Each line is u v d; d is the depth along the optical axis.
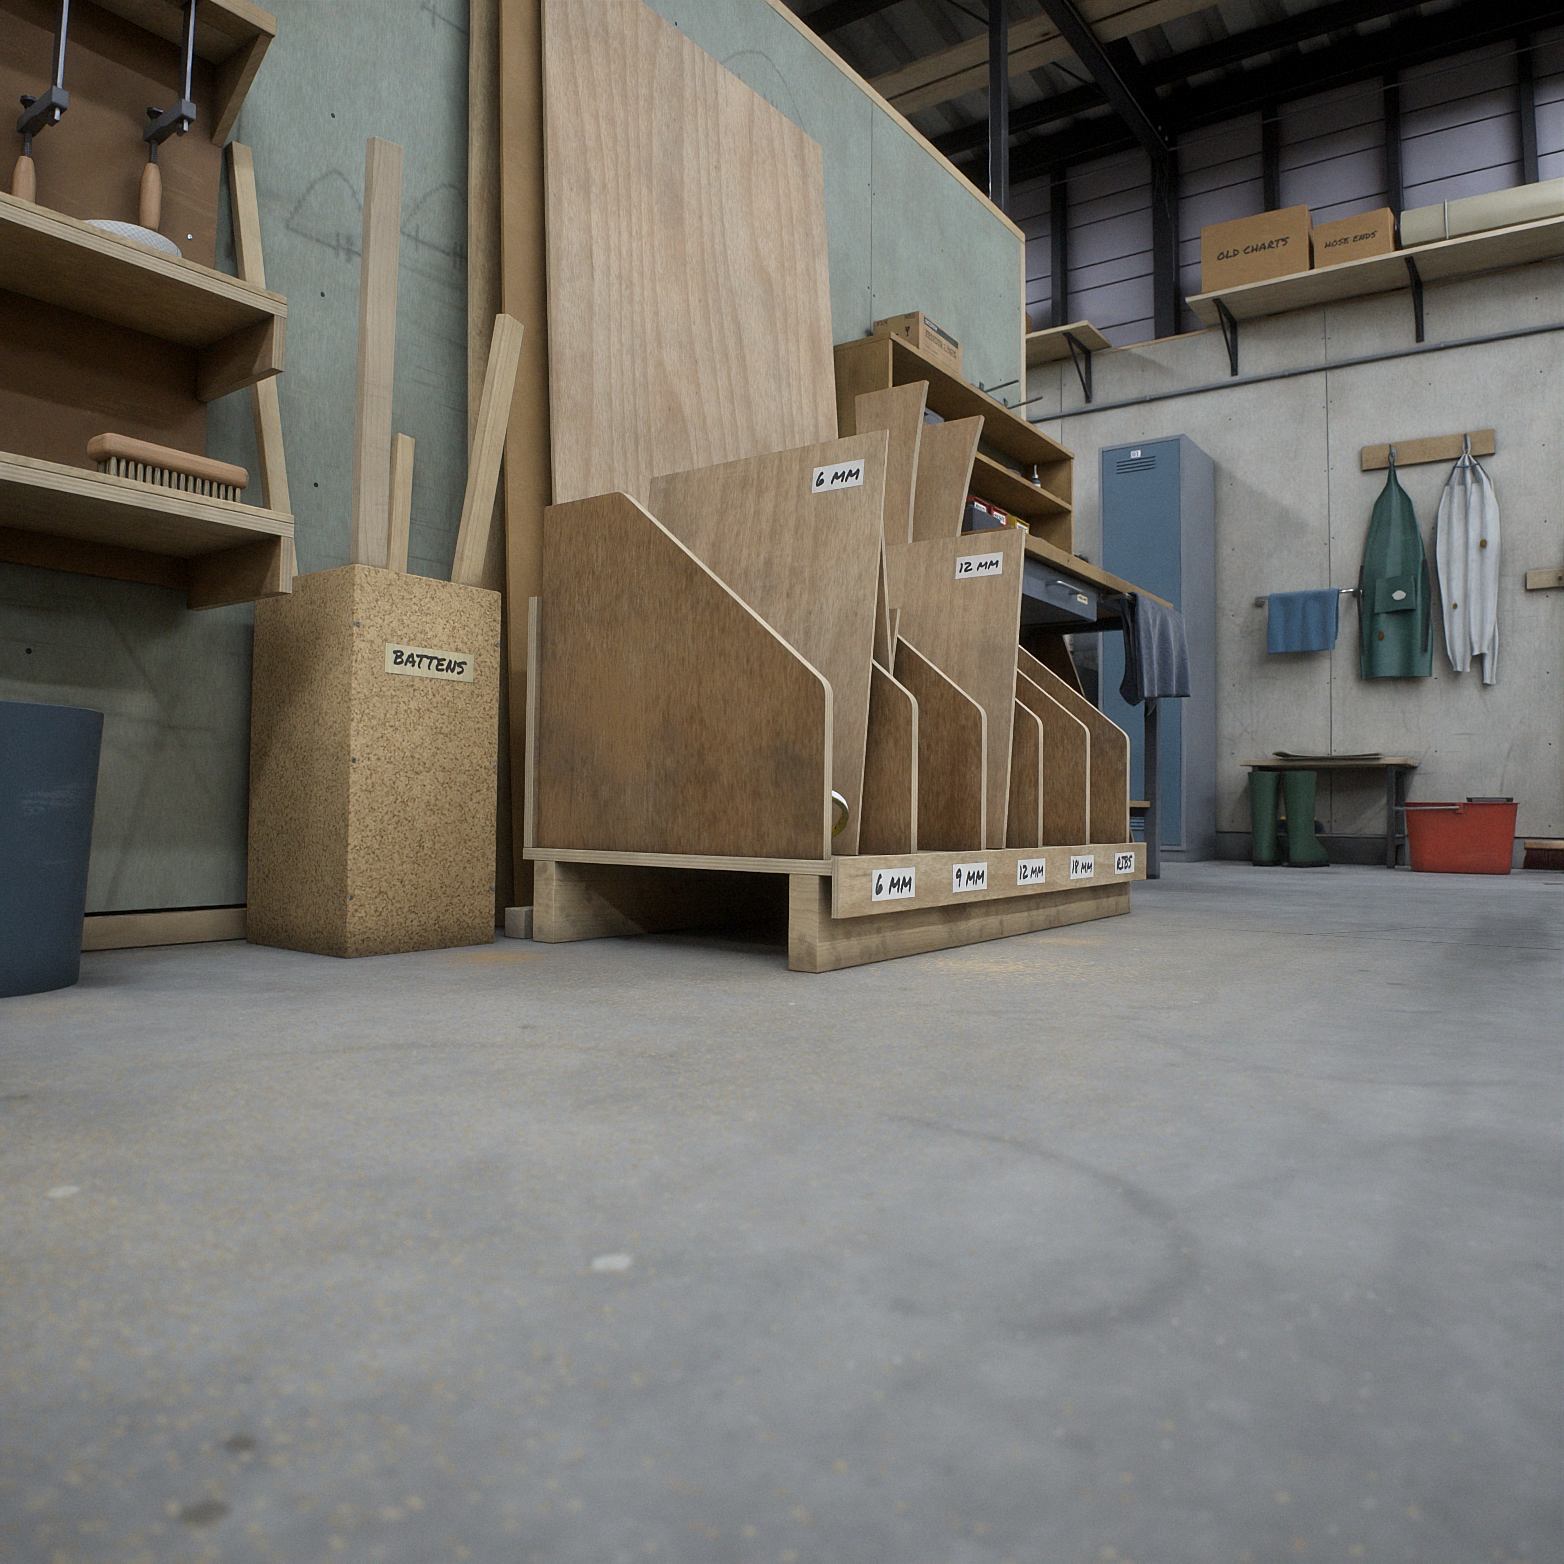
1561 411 4.416
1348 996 1.290
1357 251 4.599
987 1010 1.190
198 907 1.687
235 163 1.650
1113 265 5.617
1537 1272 0.501
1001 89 3.902
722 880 2.043
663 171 2.284
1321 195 5.053
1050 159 5.718
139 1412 0.372
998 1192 0.618
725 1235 0.551
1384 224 4.535
